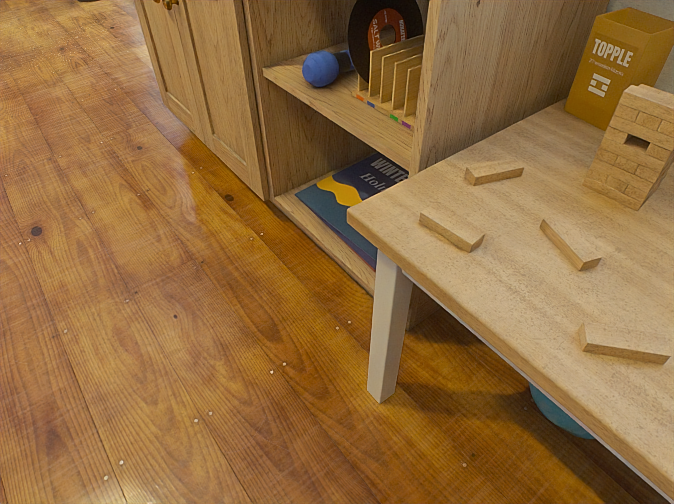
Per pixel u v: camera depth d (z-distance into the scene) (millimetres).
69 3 2641
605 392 391
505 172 598
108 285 1084
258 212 1269
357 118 775
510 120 742
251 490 761
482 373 914
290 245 1176
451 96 606
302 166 1159
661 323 441
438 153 665
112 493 756
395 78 733
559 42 699
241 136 1098
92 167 1432
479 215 557
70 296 1061
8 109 1717
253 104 987
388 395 870
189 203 1299
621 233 533
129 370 923
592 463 785
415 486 764
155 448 811
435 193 588
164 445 815
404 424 841
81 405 869
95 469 784
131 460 796
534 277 486
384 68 747
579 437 818
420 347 959
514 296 468
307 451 808
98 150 1500
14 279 1099
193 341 972
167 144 1520
